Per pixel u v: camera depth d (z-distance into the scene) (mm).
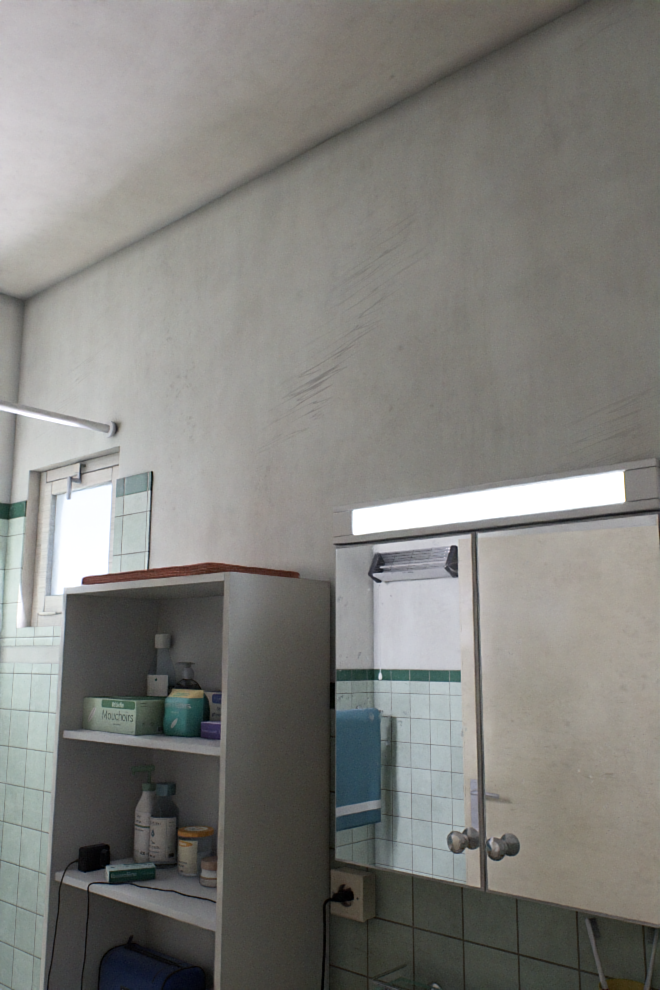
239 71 1798
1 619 2750
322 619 1792
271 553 1970
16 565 2733
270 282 2103
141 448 2372
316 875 1691
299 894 1651
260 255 2143
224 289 2222
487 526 1408
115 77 1818
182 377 2291
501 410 1609
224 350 2187
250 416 2085
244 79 1823
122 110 1928
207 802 1958
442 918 1538
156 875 1864
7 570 2768
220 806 1550
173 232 2412
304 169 2077
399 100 1890
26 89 1857
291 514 1944
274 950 1589
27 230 2471
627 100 1522
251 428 2076
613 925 1336
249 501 2045
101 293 2626
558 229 1580
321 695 1762
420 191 1818
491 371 1636
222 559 2081
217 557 2095
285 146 2061
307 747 1715
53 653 2528
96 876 1853
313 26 1669
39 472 2802
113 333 2549
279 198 2124
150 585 1780
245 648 1625
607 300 1495
